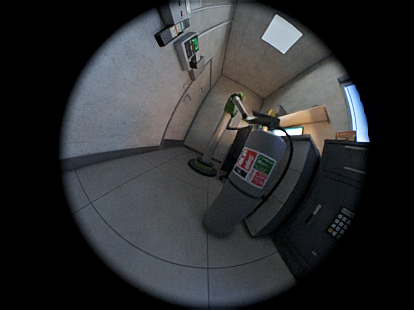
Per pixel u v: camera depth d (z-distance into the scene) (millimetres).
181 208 379
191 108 1515
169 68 421
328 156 162
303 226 149
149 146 777
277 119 282
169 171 694
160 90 522
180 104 1034
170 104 806
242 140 905
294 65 489
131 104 323
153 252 92
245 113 855
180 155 1325
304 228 136
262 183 244
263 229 273
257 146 268
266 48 520
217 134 1136
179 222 283
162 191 421
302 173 233
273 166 236
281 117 877
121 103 240
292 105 866
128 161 426
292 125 843
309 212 166
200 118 2085
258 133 278
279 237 238
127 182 284
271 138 238
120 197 183
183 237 214
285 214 274
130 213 166
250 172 264
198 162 1128
